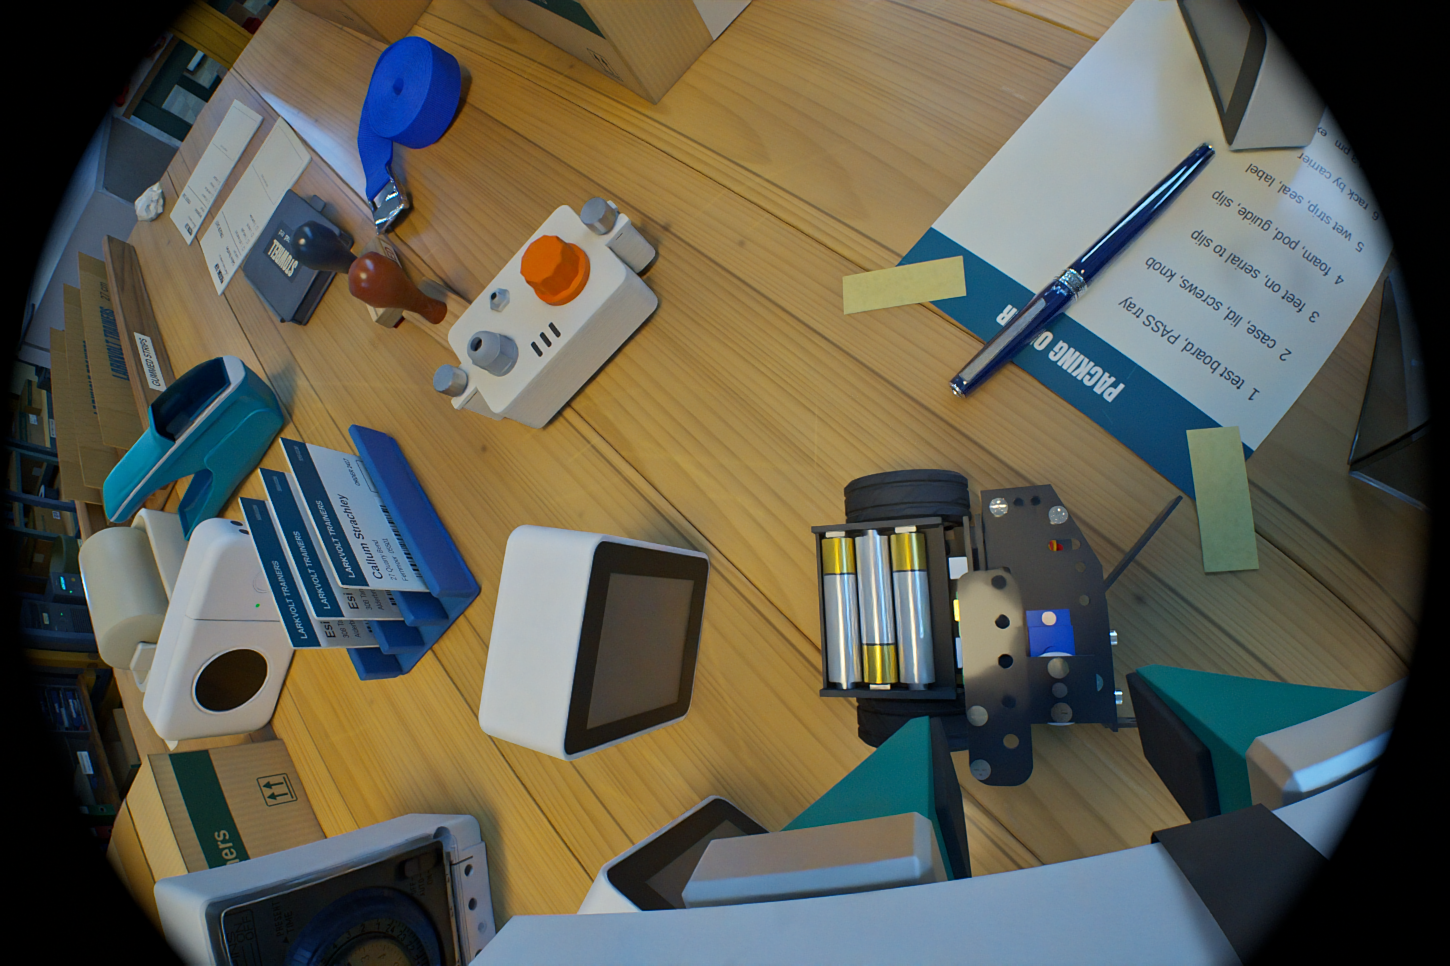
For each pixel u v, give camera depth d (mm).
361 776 330
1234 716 73
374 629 303
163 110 1577
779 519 261
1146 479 209
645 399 298
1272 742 58
